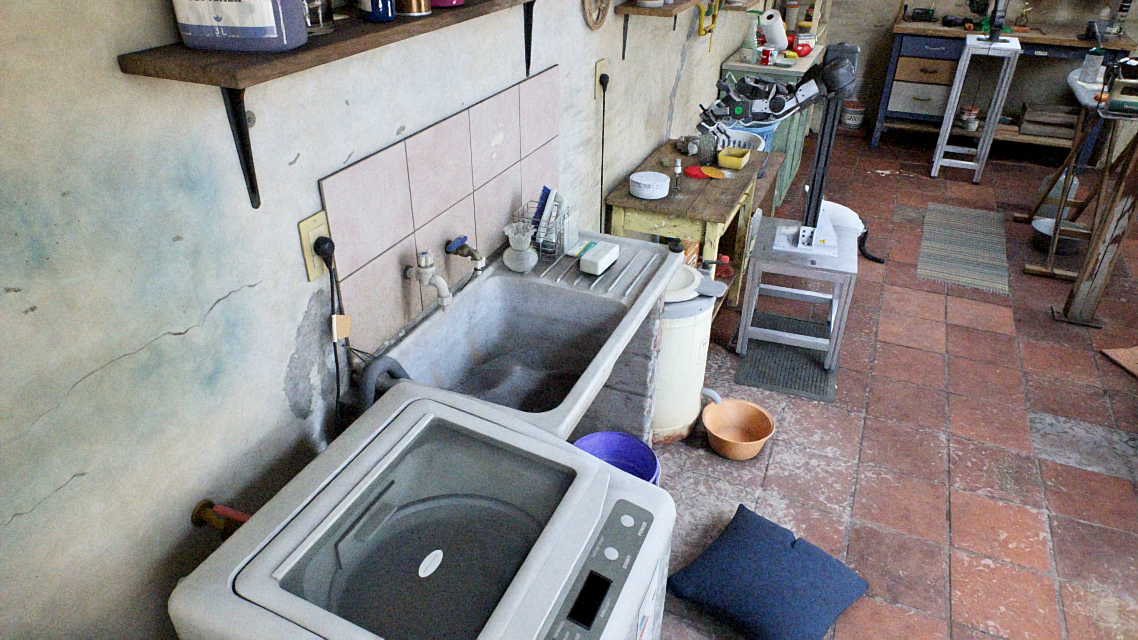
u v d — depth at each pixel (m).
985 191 4.937
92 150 0.944
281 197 1.265
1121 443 2.752
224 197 1.153
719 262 2.561
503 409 1.454
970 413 2.897
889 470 2.619
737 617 1.982
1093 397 2.994
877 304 3.626
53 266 0.930
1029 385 3.060
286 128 1.242
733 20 4.204
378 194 1.494
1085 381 3.088
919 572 2.235
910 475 2.598
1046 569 2.248
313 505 1.094
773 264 2.959
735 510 2.445
